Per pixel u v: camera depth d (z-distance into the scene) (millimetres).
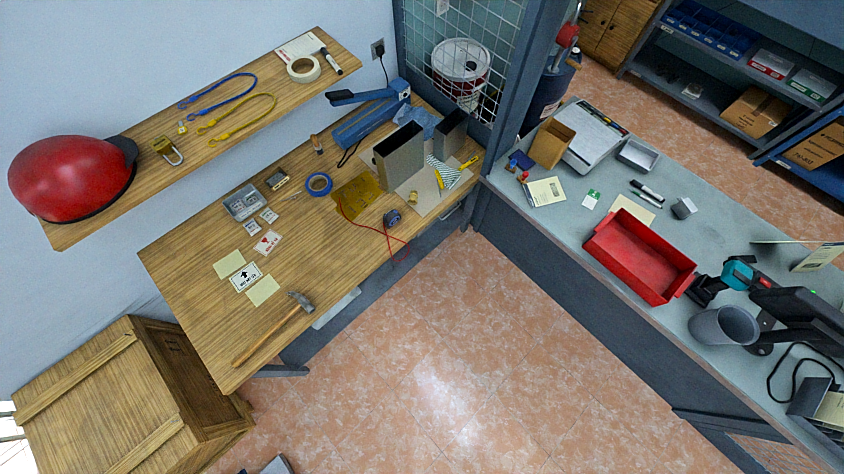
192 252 1269
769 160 2424
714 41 2163
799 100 2026
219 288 1211
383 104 1482
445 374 1823
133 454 1201
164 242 1286
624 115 2602
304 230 1309
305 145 1483
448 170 1412
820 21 424
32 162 746
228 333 1145
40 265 1054
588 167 1239
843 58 2061
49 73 772
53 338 1273
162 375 1336
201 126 955
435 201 1361
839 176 2212
